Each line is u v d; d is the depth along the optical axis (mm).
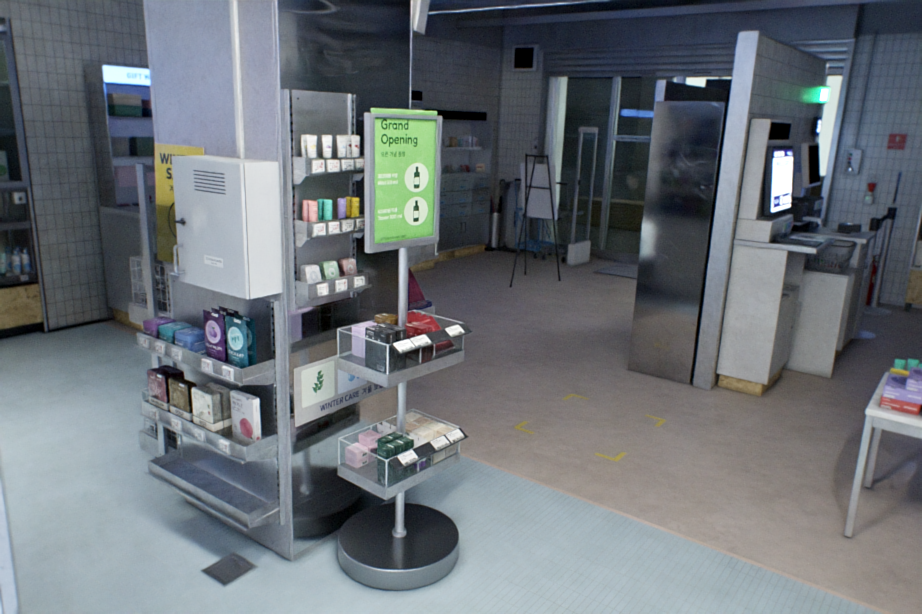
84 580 2482
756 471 3440
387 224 2309
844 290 4634
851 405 4322
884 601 2529
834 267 4709
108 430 3628
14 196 4841
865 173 6872
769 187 4155
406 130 2294
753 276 4281
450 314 6006
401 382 2323
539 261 8449
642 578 2595
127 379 4315
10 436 3531
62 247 5117
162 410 2653
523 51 8743
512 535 2830
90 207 5223
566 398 4257
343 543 2593
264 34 2170
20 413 3795
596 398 4277
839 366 5034
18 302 4952
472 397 4221
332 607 2383
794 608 2469
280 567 2582
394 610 2378
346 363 2391
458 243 8365
